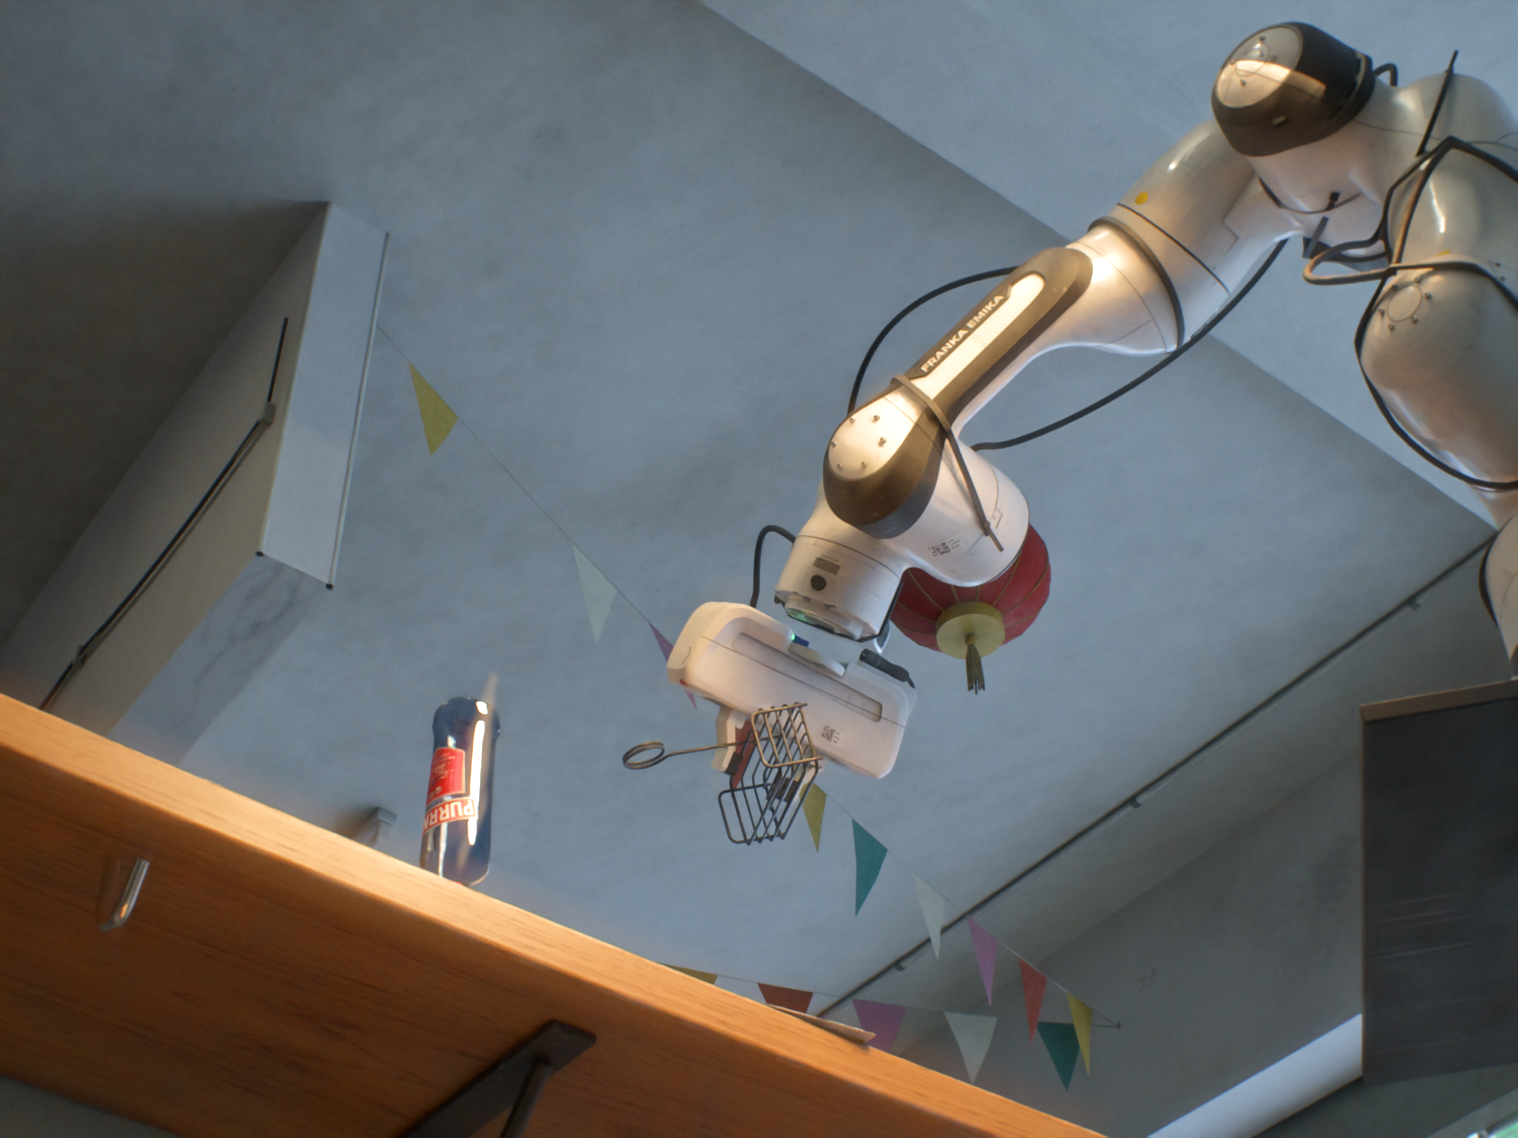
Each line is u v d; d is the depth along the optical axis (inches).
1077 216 127.78
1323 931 175.98
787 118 134.11
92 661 139.75
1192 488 158.46
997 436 154.40
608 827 187.90
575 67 131.07
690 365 149.10
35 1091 49.07
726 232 140.67
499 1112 49.20
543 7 127.86
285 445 122.81
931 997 209.03
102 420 151.84
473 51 130.05
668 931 199.87
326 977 45.37
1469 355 47.02
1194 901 190.52
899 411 61.30
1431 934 42.65
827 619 65.45
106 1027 46.88
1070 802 186.28
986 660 172.33
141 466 152.17
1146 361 149.29
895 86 120.88
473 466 155.85
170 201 137.82
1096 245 62.14
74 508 158.28
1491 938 42.83
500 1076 47.99
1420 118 55.20
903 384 61.74
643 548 162.36
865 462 60.83
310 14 127.79
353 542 161.42
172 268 141.90
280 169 136.21
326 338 130.39
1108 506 159.74
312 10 127.58
